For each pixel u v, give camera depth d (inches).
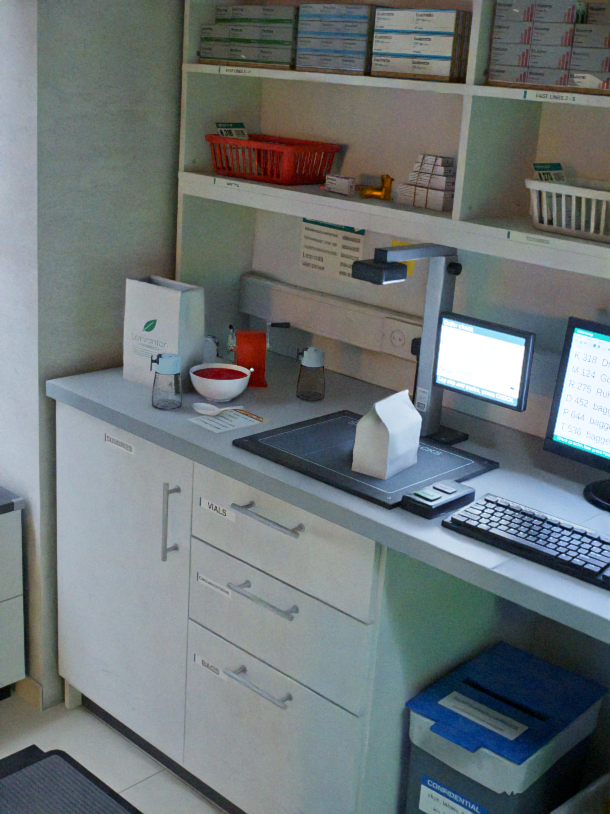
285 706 83.51
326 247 106.62
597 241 77.38
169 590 93.78
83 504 100.93
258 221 112.65
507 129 84.69
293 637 83.46
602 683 93.04
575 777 85.52
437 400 90.01
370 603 77.15
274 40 94.31
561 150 87.00
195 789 100.68
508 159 85.86
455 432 91.47
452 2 91.60
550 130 87.36
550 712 81.21
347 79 88.14
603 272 75.27
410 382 102.25
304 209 94.06
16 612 107.69
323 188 97.09
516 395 82.49
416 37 84.24
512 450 89.69
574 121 85.73
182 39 102.01
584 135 85.34
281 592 83.50
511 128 85.06
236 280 113.34
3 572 105.26
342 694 80.73
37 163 94.11
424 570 80.53
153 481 92.56
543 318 90.91
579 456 81.05
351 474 80.64
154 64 100.42
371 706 80.07
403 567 78.30
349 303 103.54
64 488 102.77
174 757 97.96
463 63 83.75
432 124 95.33
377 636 78.25
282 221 110.22
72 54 93.78
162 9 99.44
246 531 85.12
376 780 83.47
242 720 89.87
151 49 99.73
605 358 79.00
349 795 82.21
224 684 90.70
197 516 89.15
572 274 88.25
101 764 103.25
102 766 102.97
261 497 83.16
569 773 84.14
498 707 81.46
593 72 74.08
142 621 97.57
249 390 100.97
